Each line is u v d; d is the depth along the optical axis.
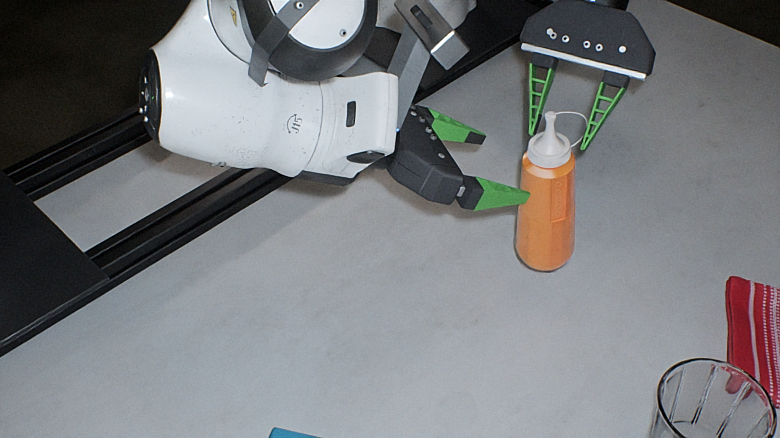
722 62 1.326
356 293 0.987
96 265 0.960
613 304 0.972
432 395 0.885
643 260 1.022
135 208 1.094
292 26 0.547
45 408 0.877
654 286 0.992
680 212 1.082
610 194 1.107
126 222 1.075
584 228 1.062
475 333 0.943
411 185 0.723
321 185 1.124
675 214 1.079
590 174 1.136
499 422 0.861
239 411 0.872
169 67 0.614
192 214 1.027
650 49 0.769
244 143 0.644
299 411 0.872
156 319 0.961
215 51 0.640
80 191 1.118
